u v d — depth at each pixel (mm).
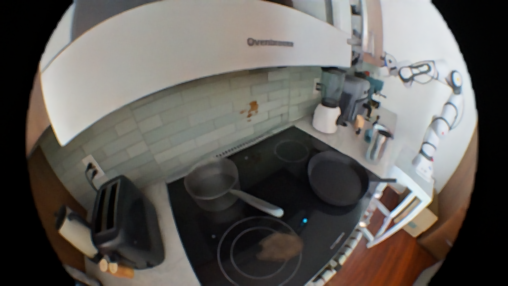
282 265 260
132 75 84
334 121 685
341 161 534
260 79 616
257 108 684
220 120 600
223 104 573
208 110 547
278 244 313
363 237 842
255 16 118
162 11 69
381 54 781
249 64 148
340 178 468
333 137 708
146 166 478
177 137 518
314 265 243
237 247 314
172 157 540
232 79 541
